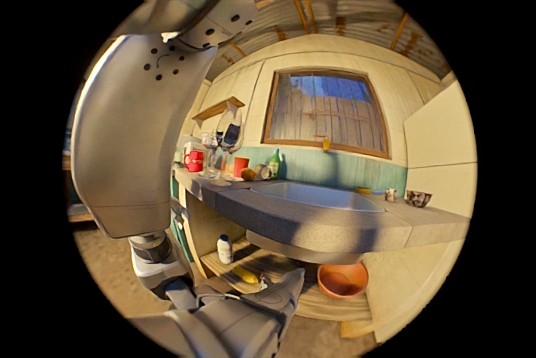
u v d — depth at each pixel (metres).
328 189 0.512
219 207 0.210
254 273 0.408
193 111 1.419
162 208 0.070
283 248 0.242
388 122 0.374
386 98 0.338
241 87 1.047
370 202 0.241
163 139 0.060
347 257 0.155
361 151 0.515
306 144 0.693
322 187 0.556
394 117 0.327
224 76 1.292
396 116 0.311
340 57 0.493
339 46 0.450
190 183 0.285
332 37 0.448
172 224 0.511
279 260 0.558
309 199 0.554
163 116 0.052
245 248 0.654
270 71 0.878
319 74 0.683
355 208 0.378
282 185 0.580
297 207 0.196
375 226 0.084
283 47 0.824
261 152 0.851
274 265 0.502
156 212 0.061
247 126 0.936
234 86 1.118
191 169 0.414
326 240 0.115
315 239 0.123
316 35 0.561
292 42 0.758
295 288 0.072
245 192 0.261
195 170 0.422
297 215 0.156
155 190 0.057
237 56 1.145
